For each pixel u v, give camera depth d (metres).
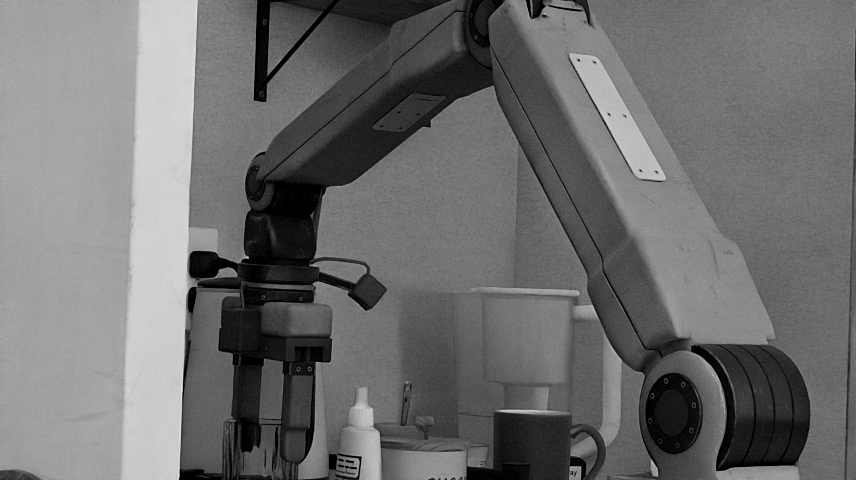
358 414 1.828
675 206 1.355
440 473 1.887
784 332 2.530
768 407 1.260
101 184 0.829
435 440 1.916
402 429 2.308
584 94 1.392
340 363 2.441
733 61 2.587
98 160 0.830
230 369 1.931
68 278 0.837
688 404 1.258
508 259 2.749
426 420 1.918
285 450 1.687
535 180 2.748
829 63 2.512
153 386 0.829
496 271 2.725
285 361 1.670
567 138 1.369
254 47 2.302
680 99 2.628
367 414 1.830
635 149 1.375
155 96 0.828
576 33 1.441
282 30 2.344
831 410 2.489
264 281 1.698
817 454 2.497
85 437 0.827
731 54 2.589
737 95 2.582
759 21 2.569
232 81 2.271
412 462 1.884
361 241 2.474
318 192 1.717
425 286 2.587
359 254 2.471
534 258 2.743
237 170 2.280
